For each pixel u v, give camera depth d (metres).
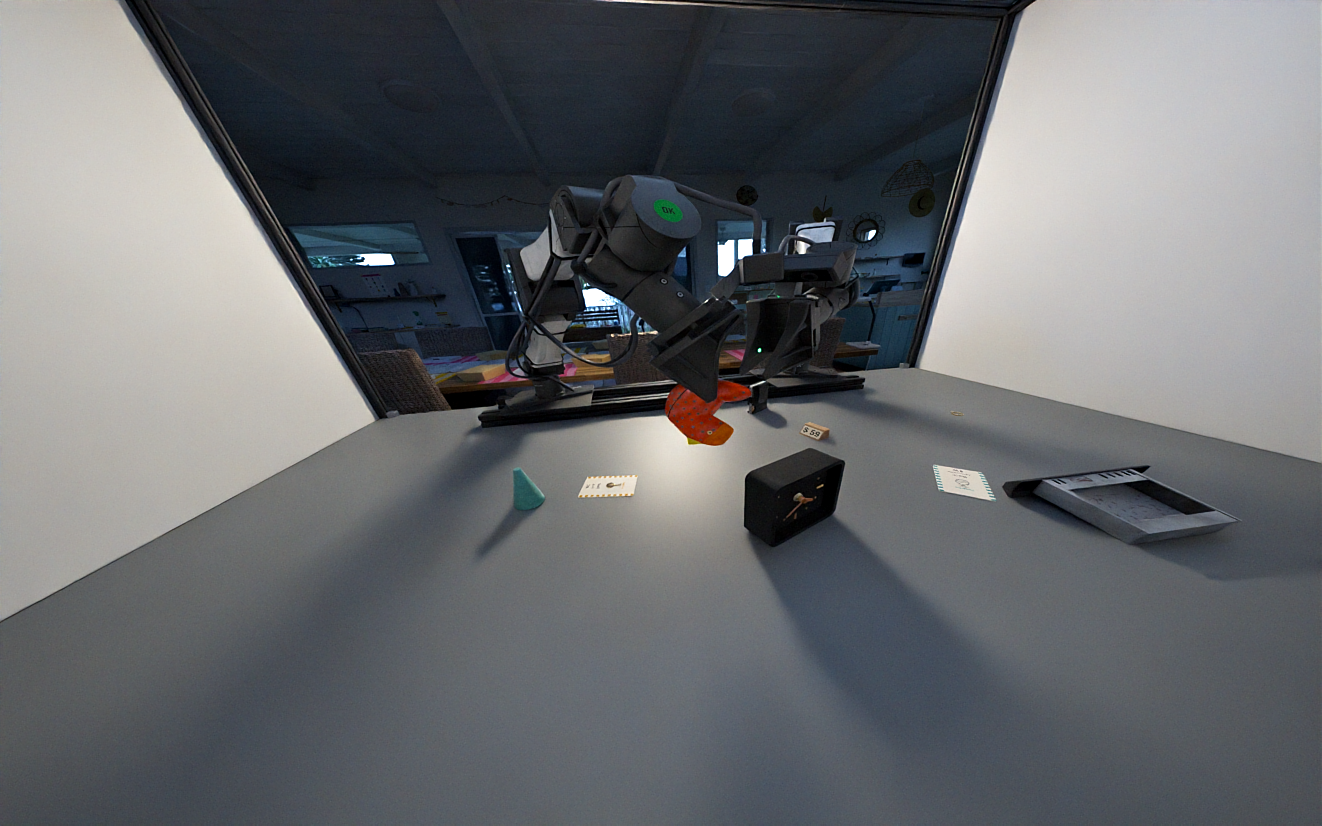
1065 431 0.578
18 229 0.371
